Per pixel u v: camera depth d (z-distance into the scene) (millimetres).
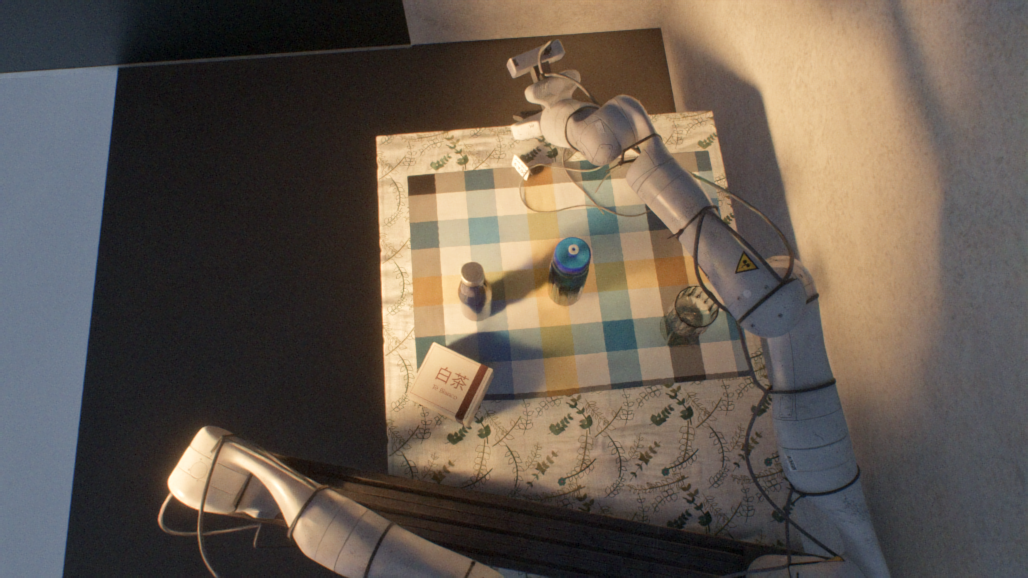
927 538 1183
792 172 1584
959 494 1091
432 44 2564
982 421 1026
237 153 2420
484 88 2505
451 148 1589
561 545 1284
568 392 1412
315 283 2269
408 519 1296
